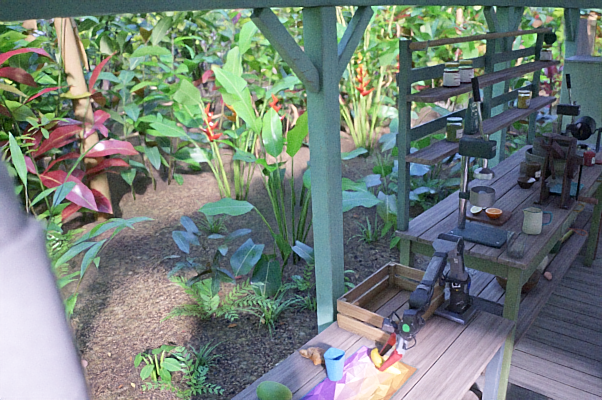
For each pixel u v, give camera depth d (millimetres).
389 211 4659
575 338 2750
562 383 2418
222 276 3453
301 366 1755
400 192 2184
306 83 1715
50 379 381
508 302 1992
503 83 3092
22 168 2833
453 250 1709
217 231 4846
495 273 2006
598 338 2725
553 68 8500
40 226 379
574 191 2591
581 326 2853
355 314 1886
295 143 3708
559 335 2786
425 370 1694
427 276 1667
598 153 3261
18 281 348
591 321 2885
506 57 2926
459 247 1752
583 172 2893
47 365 377
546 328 2859
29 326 360
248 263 3551
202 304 3489
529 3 3210
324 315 2090
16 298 349
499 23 2992
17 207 365
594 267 3498
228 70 5465
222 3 1337
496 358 1957
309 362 1774
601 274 3397
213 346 3128
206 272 3539
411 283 2158
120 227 2718
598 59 3874
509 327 1894
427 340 1855
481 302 2602
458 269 1886
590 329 2812
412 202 5147
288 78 5393
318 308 2102
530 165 2753
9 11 939
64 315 404
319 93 1749
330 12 1672
